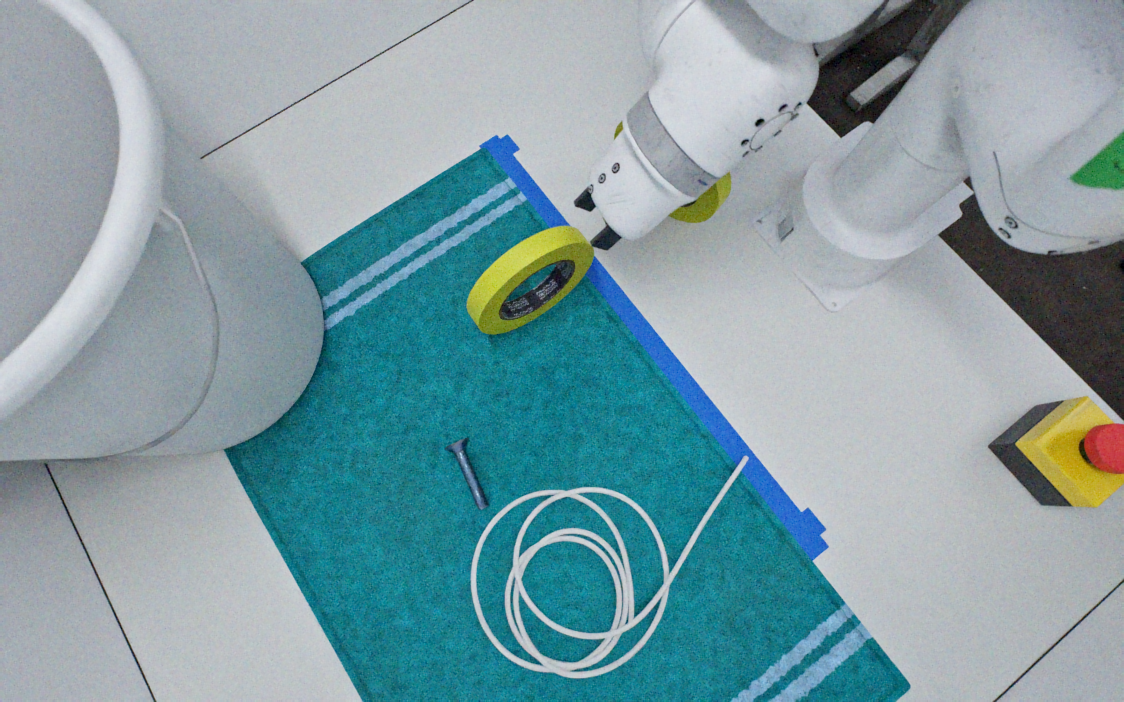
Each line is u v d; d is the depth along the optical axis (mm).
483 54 609
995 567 465
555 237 417
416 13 598
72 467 500
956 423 496
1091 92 257
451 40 614
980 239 1356
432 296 532
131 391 312
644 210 364
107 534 484
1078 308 1306
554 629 455
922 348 515
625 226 375
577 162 572
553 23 618
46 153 404
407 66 606
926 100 343
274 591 470
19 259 438
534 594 462
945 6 1294
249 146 584
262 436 500
